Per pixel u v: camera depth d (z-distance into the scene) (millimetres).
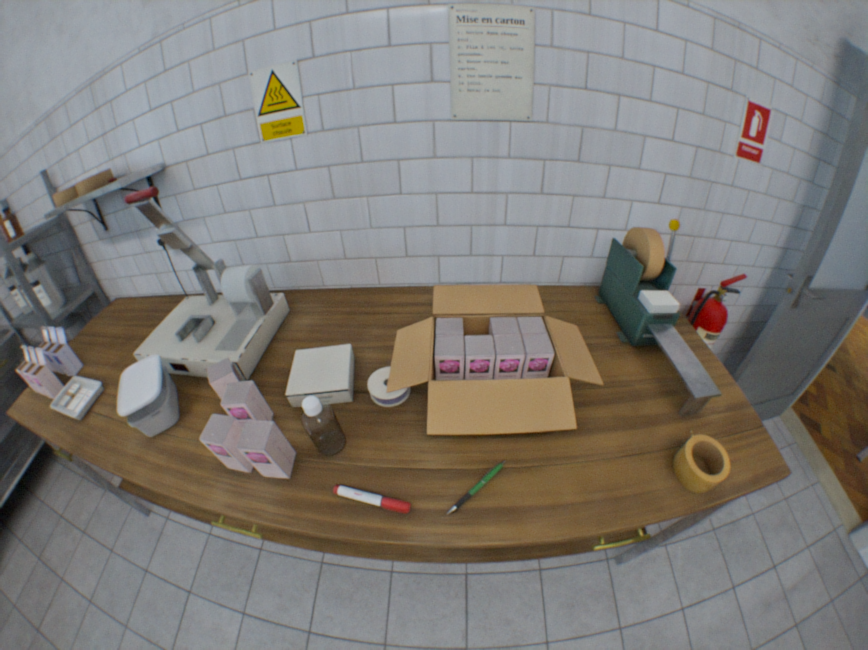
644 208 820
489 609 868
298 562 1008
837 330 870
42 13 323
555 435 557
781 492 939
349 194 844
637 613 750
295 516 440
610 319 833
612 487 456
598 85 629
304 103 686
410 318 875
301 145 755
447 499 471
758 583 656
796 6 325
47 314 751
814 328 860
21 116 516
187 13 487
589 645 695
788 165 639
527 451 535
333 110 701
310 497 470
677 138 679
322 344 797
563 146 738
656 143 698
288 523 428
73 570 672
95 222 859
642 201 808
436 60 625
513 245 926
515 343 604
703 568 810
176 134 702
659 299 677
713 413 539
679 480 437
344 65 631
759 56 466
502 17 548
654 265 698
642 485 448
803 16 334
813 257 643
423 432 582
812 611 440
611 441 531
